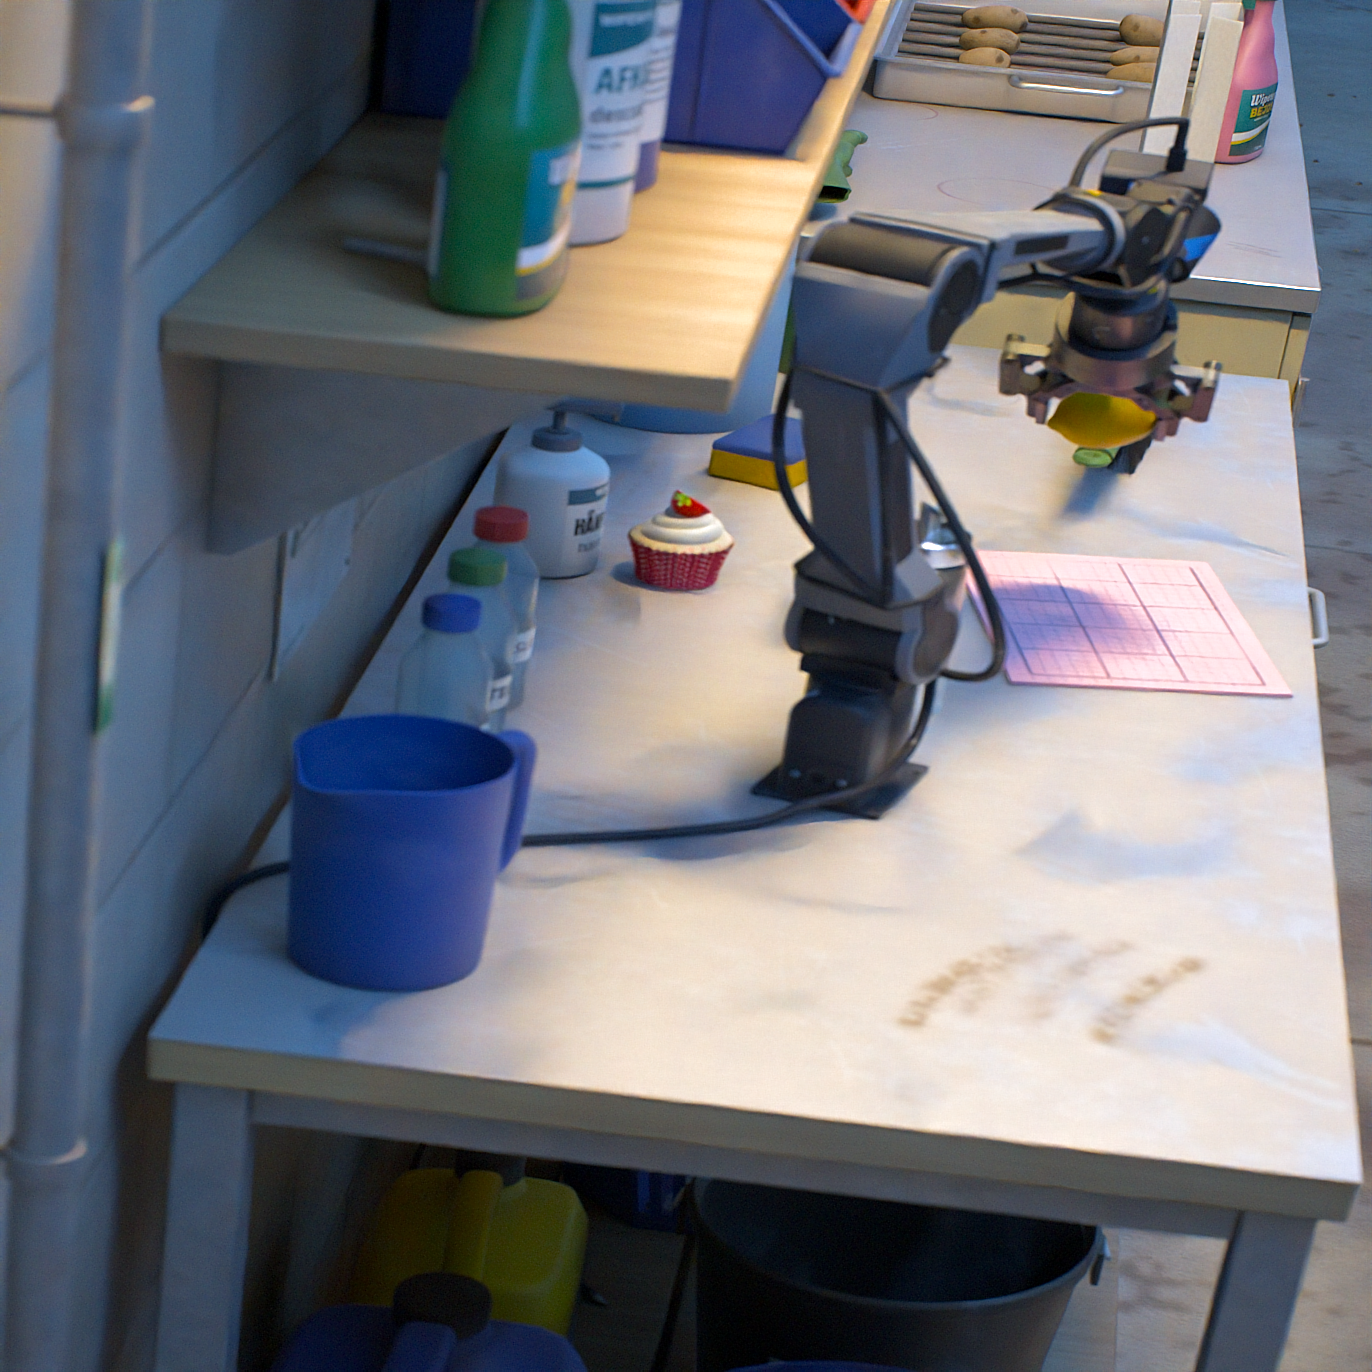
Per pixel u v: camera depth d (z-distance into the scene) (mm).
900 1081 1908
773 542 2687
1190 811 2279
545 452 2543
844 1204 2720
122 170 1355
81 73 1335
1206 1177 1858
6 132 1390
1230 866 2205
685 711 2363
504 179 1701
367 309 1739
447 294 1736
